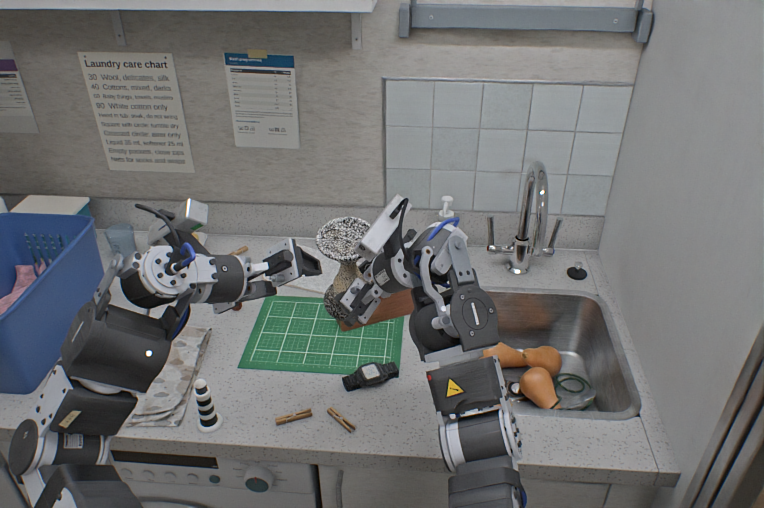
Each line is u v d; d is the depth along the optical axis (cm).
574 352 138.3
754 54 76.6
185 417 102.0
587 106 125.8
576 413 102.4
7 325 98.1
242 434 99.1
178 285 61.9
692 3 96.0
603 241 140.3
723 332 81.7
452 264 67.8
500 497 56.9
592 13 113.6
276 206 144.6
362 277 86.2
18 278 127.9
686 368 92.8
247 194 145.3
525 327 136.0
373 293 77.5
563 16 114.3
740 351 77.1
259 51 125.4
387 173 138.2
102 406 62.4
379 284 77.8
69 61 130.2
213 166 141.8
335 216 144.8
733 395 70.0
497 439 64.6
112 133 138.5
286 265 67.4
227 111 133.8
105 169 144.6
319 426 100.4
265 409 103.5
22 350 102.4
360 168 139.0
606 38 118.7
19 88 134.3
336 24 121.5
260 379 109.4
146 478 111.6
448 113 129.1
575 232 141.9
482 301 68.1
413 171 137.4
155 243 69.3
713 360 84.2
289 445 97.2
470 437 65.5
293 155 138.5
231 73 128.6
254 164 140.6
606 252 137.5
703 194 89.6
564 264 139.5
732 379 78.7
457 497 58.7
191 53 127.2
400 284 75.3
